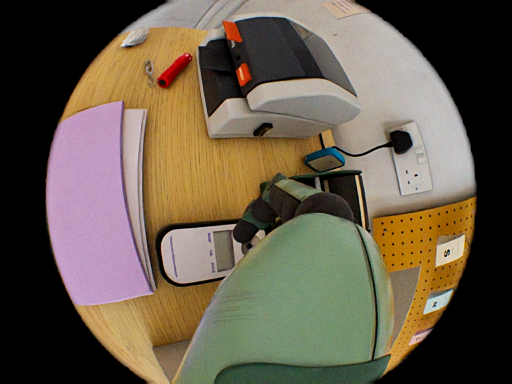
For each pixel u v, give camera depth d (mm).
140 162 160
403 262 307
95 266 107
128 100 163
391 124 322
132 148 153
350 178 242
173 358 119
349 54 350
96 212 118
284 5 447
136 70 166
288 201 52
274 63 158
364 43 299
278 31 159
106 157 129
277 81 161
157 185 182
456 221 193
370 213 394
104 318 105
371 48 290
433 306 180
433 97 202
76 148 103
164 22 614
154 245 170
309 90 162
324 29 374
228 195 235
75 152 102
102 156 126
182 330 164
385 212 363
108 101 143
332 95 170
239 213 240
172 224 167
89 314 88
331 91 167
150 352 126
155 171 182
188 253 169
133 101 167
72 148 99
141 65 170
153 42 178
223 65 177
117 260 124
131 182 150
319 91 163
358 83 361
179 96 208
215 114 200
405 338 242
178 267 161
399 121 304
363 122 378
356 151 407
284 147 313
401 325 89
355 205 239
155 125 186
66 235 87
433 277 231
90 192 115
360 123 385
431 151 252
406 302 118
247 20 158
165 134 193
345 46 349
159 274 167
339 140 439
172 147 198
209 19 747
